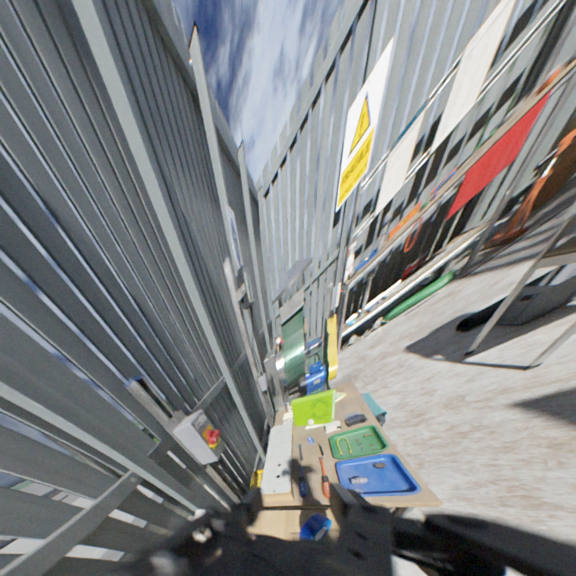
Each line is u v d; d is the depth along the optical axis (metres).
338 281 3.059
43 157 0.596
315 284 3.158
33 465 0.410
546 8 2.350
